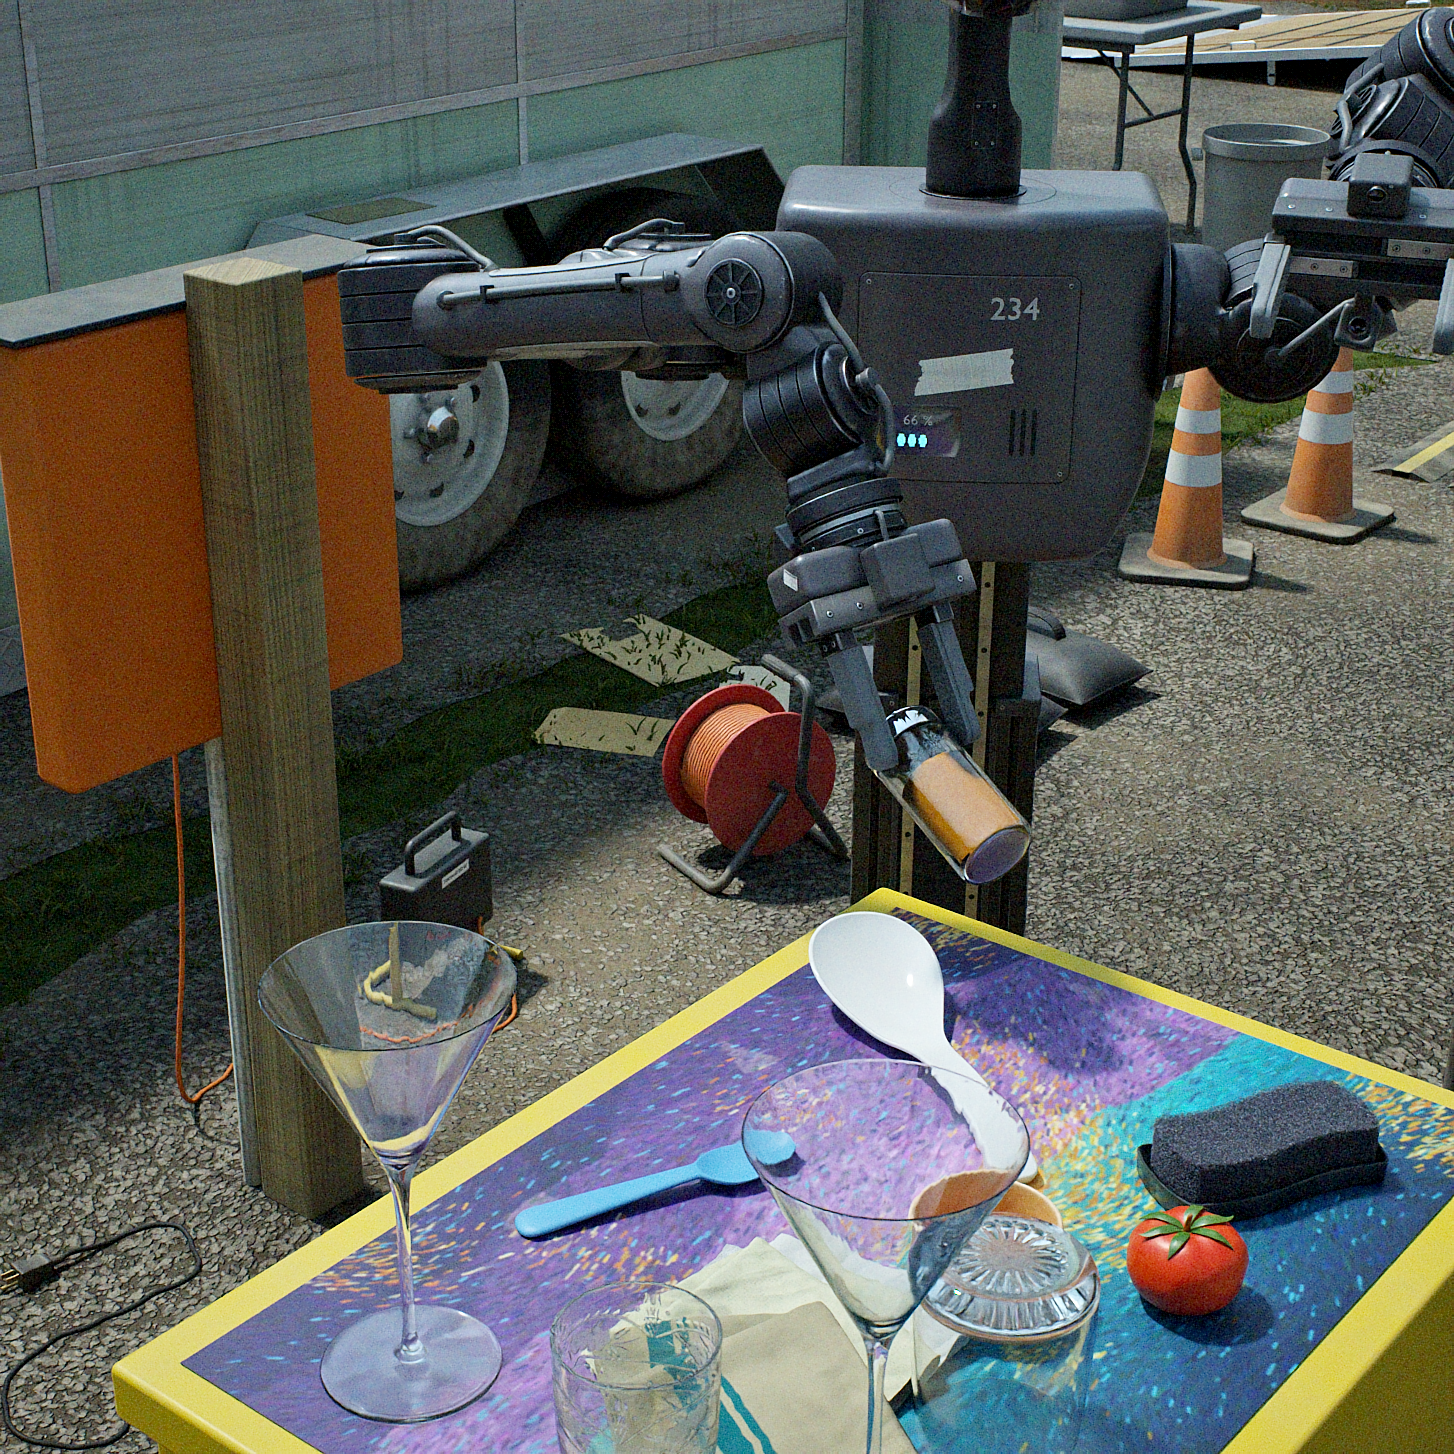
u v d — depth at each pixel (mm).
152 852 3859
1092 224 1742
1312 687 4486
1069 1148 1320
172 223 4459
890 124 6149
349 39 4678
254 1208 2968
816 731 3750
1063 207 1757
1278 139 7524
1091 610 4847
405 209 4705
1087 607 4863
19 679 4448
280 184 4637
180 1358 1157
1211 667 4574
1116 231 1746
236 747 2733
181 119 4414
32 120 4164
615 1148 1319
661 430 5434
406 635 4715
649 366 1790
